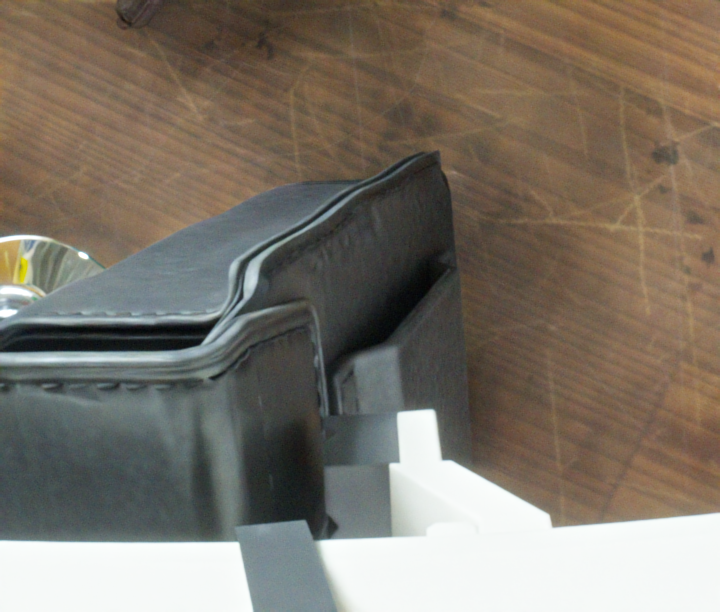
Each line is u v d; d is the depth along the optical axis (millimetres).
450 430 244
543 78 289
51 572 130
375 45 298
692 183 281
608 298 287
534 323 292
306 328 187
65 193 320
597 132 286
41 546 136
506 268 293
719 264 280
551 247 290
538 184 290
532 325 292
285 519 172
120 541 160
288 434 176
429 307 234
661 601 120
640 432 286
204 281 200
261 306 179
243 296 180
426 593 124
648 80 283
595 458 289
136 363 156
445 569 128
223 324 168
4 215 325
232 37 307
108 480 159
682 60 281
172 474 157
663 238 283
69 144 319
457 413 250
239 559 132
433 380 234
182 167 312
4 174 325
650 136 283
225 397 158
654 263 284
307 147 304
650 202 284
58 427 160
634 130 284
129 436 157
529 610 120
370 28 298
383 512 170
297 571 126
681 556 127
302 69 303
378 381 211
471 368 296
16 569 130
